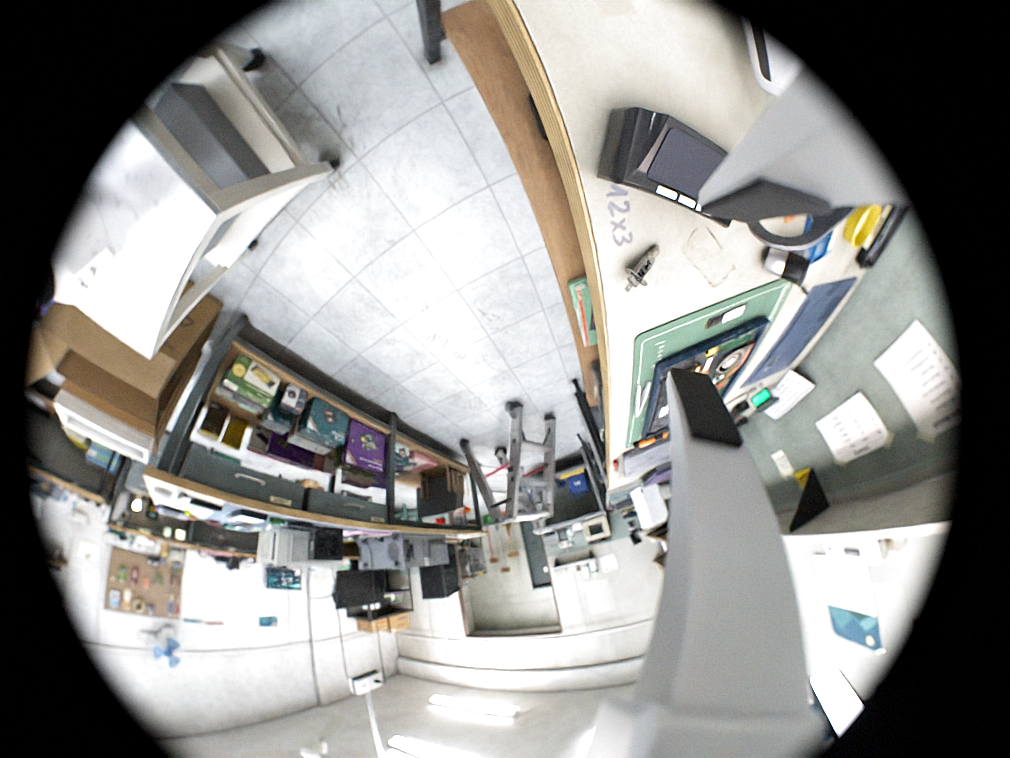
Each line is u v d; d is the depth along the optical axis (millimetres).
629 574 2317
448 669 2495
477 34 144
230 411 953
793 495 507
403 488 2995
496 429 2013
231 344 658
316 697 1509
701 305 220
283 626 1770
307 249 620
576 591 2484
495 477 3164
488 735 1273
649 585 2152
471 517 5840
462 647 2663
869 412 193
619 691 1553
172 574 963
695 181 86
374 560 1210
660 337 259
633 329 246
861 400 212
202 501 455
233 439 952
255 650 1312
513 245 792
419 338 1100
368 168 471
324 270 708
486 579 5459
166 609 744
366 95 289
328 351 1030
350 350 1062
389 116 358
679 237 150
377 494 3089
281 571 2022
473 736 1268
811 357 351
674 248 160
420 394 1458
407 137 423
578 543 2754
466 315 1041
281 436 1159
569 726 1234
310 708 1350
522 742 1128
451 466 2051
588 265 191
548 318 1125
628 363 300
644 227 145
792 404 463
